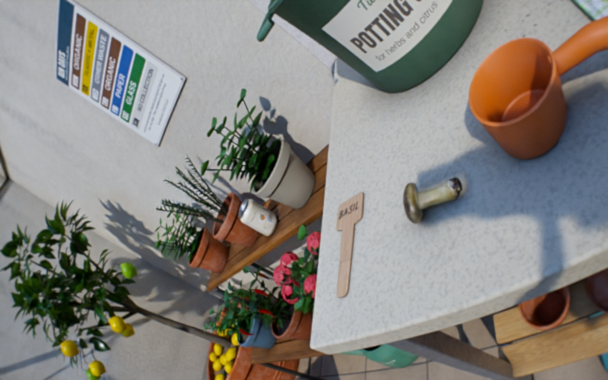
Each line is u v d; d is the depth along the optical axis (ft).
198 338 5.931
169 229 3.633
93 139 3.335
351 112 1.642
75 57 2.453
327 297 1.170
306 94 2.533
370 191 1.219
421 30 1.004
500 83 0.730
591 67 0.565
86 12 2.112
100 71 2.557
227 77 2.511
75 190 4.317
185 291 6.163
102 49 2.376
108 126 3.134
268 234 3.008
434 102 1.085
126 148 3.369
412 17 0.972
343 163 1.495
